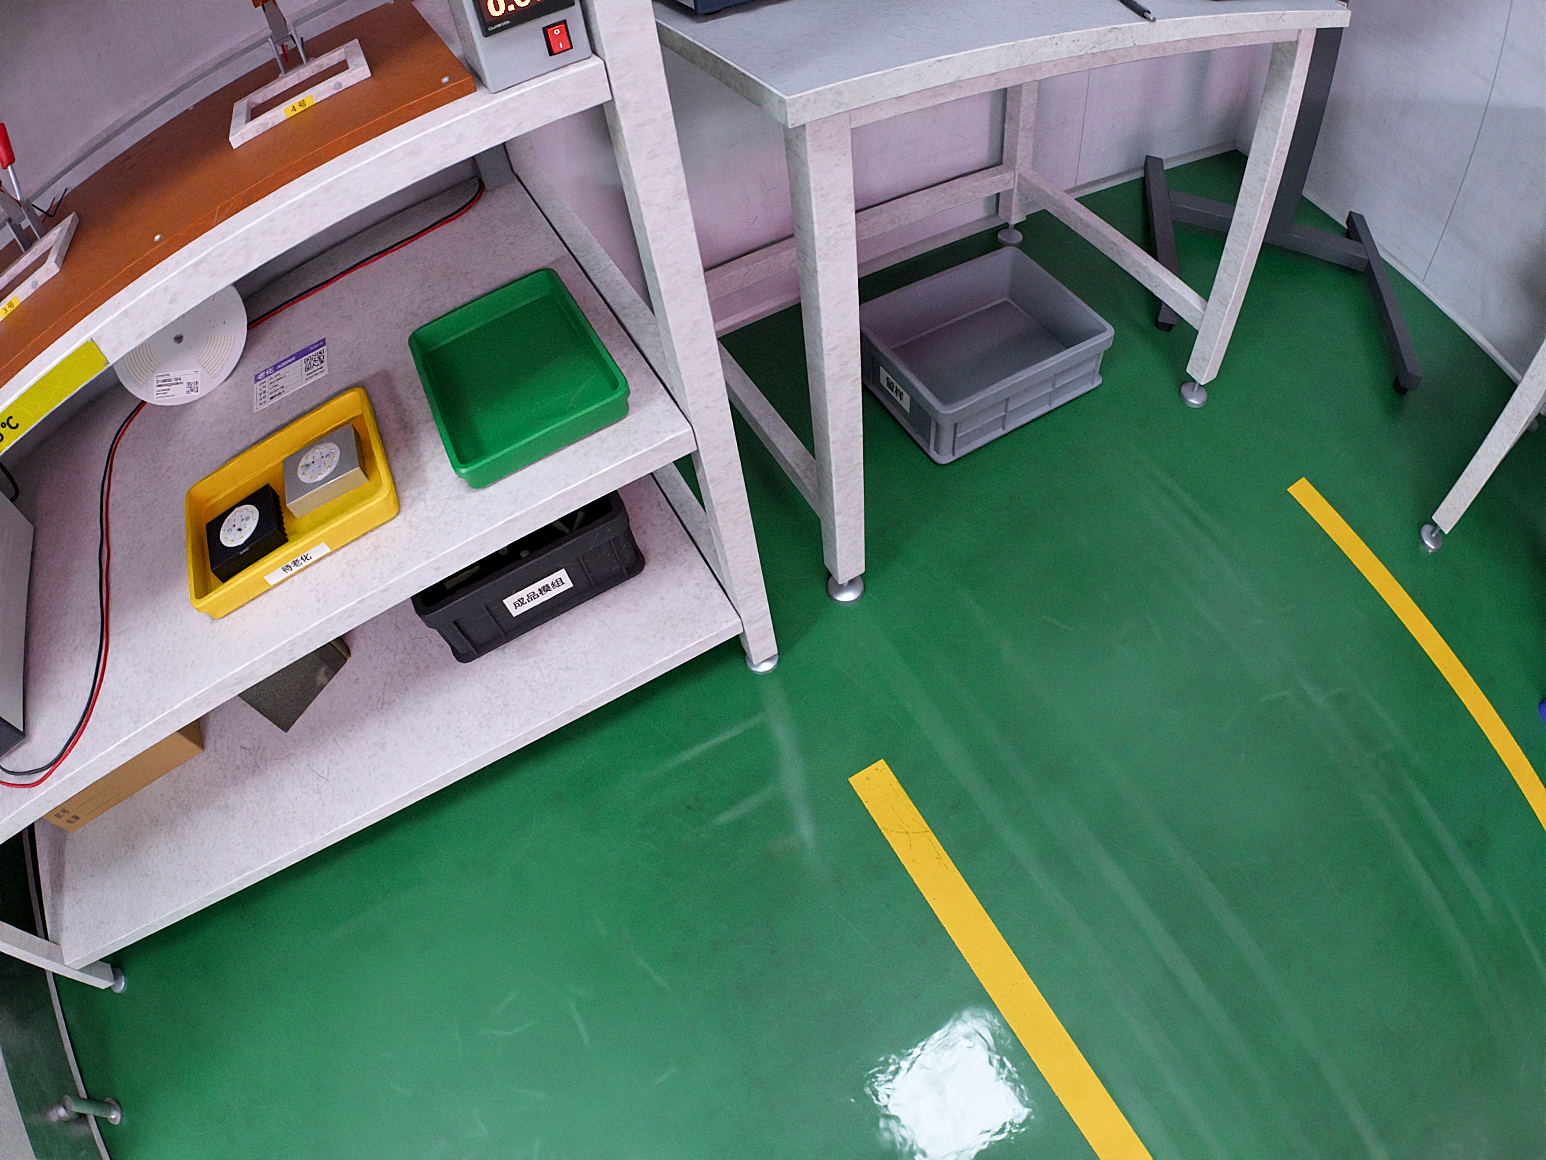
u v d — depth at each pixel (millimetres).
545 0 393
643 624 1010
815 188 628
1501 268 1201
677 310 619
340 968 943
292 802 919
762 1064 859
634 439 724
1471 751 922
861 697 1096
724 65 571
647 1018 899
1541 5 704
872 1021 876
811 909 956
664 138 501
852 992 897
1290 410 1285
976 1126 792
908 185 1437
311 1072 861
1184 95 1556
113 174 501
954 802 1008
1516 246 1132
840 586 1167
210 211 396
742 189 1283
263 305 933
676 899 976
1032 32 570
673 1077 857
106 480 802
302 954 954
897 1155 784
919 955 912
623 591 1038
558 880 999
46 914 832
